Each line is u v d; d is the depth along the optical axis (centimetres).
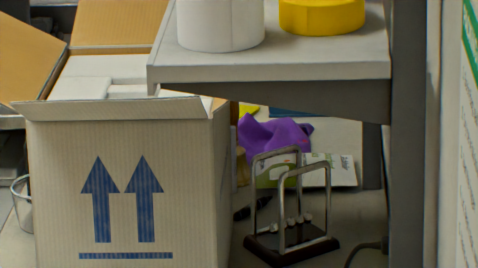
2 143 349.8
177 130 206.2
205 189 208.5
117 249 213.3
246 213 251.7
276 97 146.0
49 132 208.8
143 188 209.8
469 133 112.6
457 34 124.4
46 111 200.1
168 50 148.7
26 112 200.9
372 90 144.5
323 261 234.2
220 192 218.1
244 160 266.6
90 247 213.7
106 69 233.0
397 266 148.8
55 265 215.4
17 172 334.2
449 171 133.4
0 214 338.0
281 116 298.9
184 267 212.9
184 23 148.0
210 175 207.7
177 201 209.7
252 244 238.6
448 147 134.3
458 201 122.3
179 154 207.4
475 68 107.8
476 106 107.3
